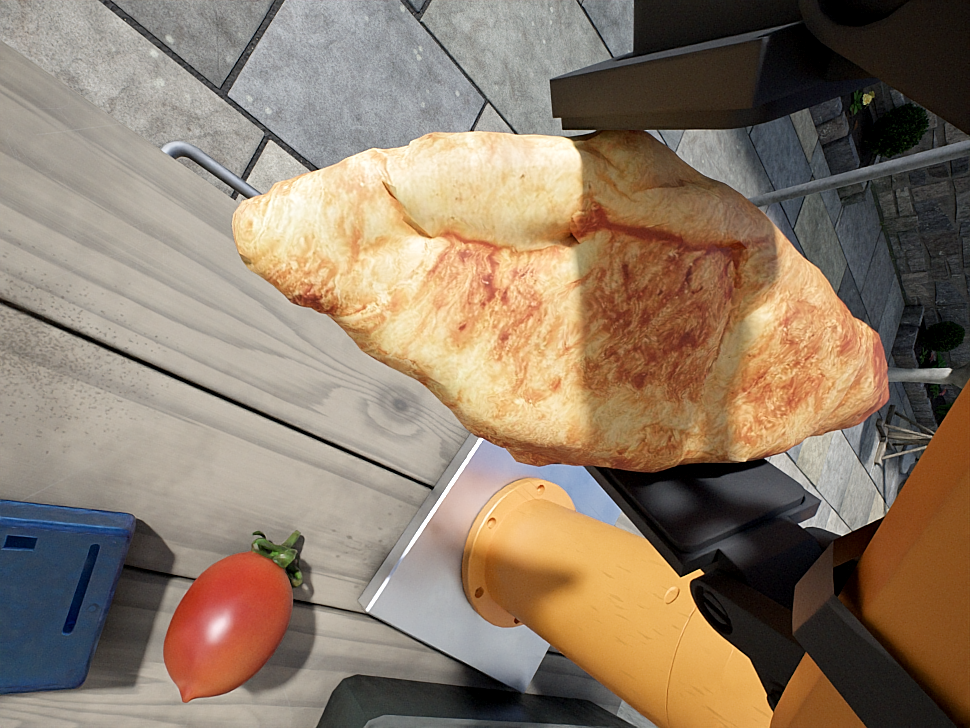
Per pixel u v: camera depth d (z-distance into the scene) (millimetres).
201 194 229
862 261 3259
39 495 208
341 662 306
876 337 81
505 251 71
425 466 325
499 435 84
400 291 72
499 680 369
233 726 270
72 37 811
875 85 2625
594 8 1513
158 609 241
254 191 309
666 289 71
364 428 295
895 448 4431
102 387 216
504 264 71
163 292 225
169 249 224
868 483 4021
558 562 281
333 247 69
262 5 973
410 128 1194
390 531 316
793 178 2488
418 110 1201
